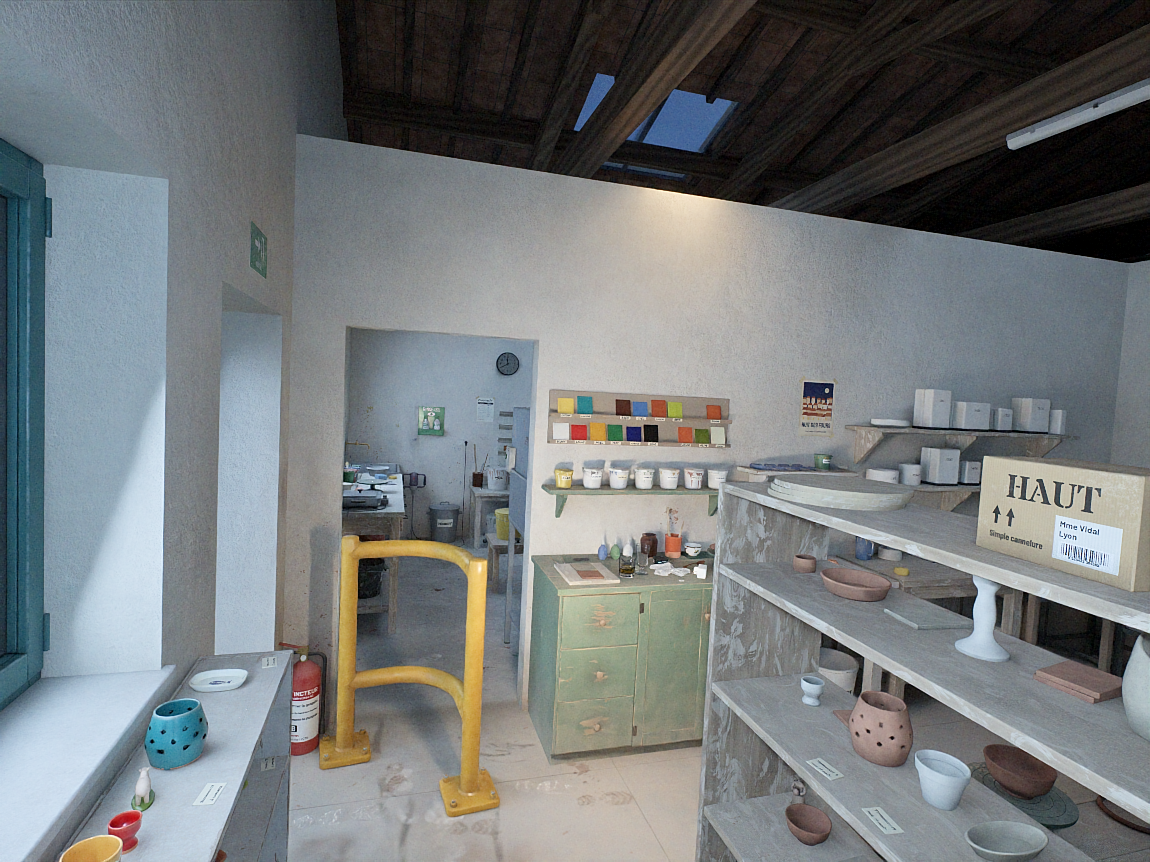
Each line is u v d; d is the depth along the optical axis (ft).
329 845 7.840
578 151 13.380
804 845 4.651
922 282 13.285
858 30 14.504
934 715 11.983
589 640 9.577
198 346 5.266
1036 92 10.324
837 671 11.385
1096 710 2.782
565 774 9.542
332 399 10.078
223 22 5.647
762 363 12.304
